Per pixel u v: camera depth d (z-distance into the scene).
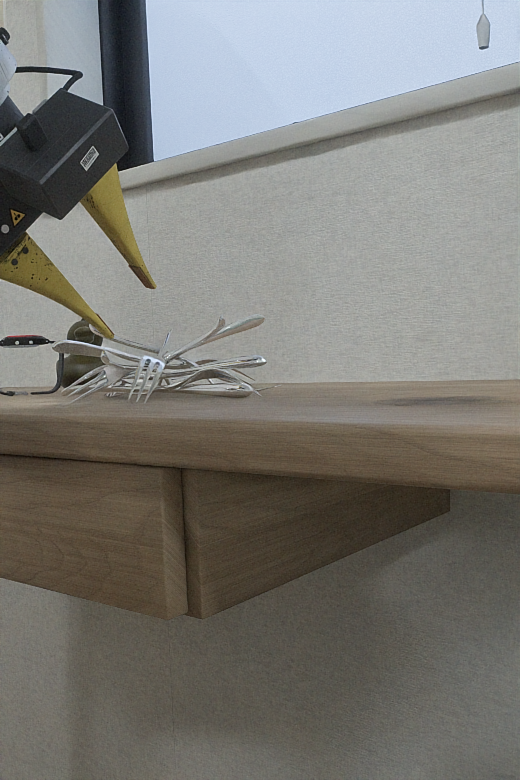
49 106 0.460
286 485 0.529
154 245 0.991
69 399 0.700
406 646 0.799
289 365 0.869
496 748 0.745
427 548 0.777
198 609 0.463
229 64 1.075
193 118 1.123
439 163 0.742
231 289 0.915
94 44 1.156
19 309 1.181
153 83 1.168
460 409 0.399
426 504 0.696
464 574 0.754
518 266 0.701
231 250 0.911
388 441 0.341
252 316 0.713
